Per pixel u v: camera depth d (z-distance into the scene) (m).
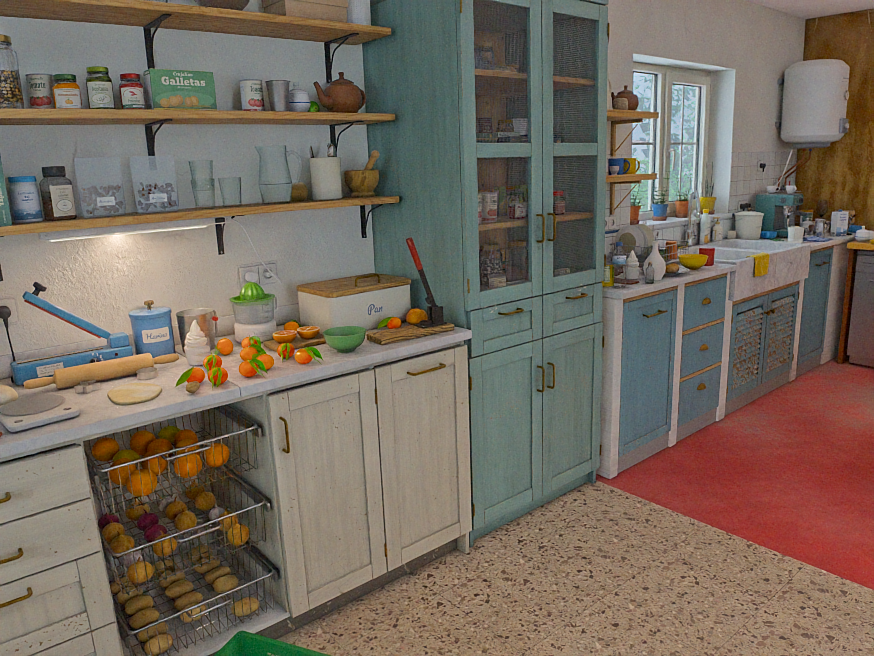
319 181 2.374
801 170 5.199
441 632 2.122
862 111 4.787
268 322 2.254
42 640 1.583
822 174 5.083
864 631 2.021
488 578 2.396
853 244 4.422
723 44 4.253
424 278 2.272
